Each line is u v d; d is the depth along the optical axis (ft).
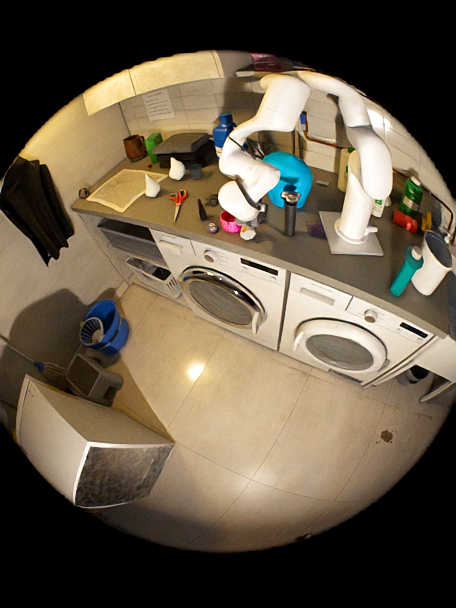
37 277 3.678
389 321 2.218
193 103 2.978
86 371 4.456
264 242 2.481
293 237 2.464
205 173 3.379
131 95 2.167
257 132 3.122
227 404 4.495
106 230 4.377
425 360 2.350
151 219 2.977
